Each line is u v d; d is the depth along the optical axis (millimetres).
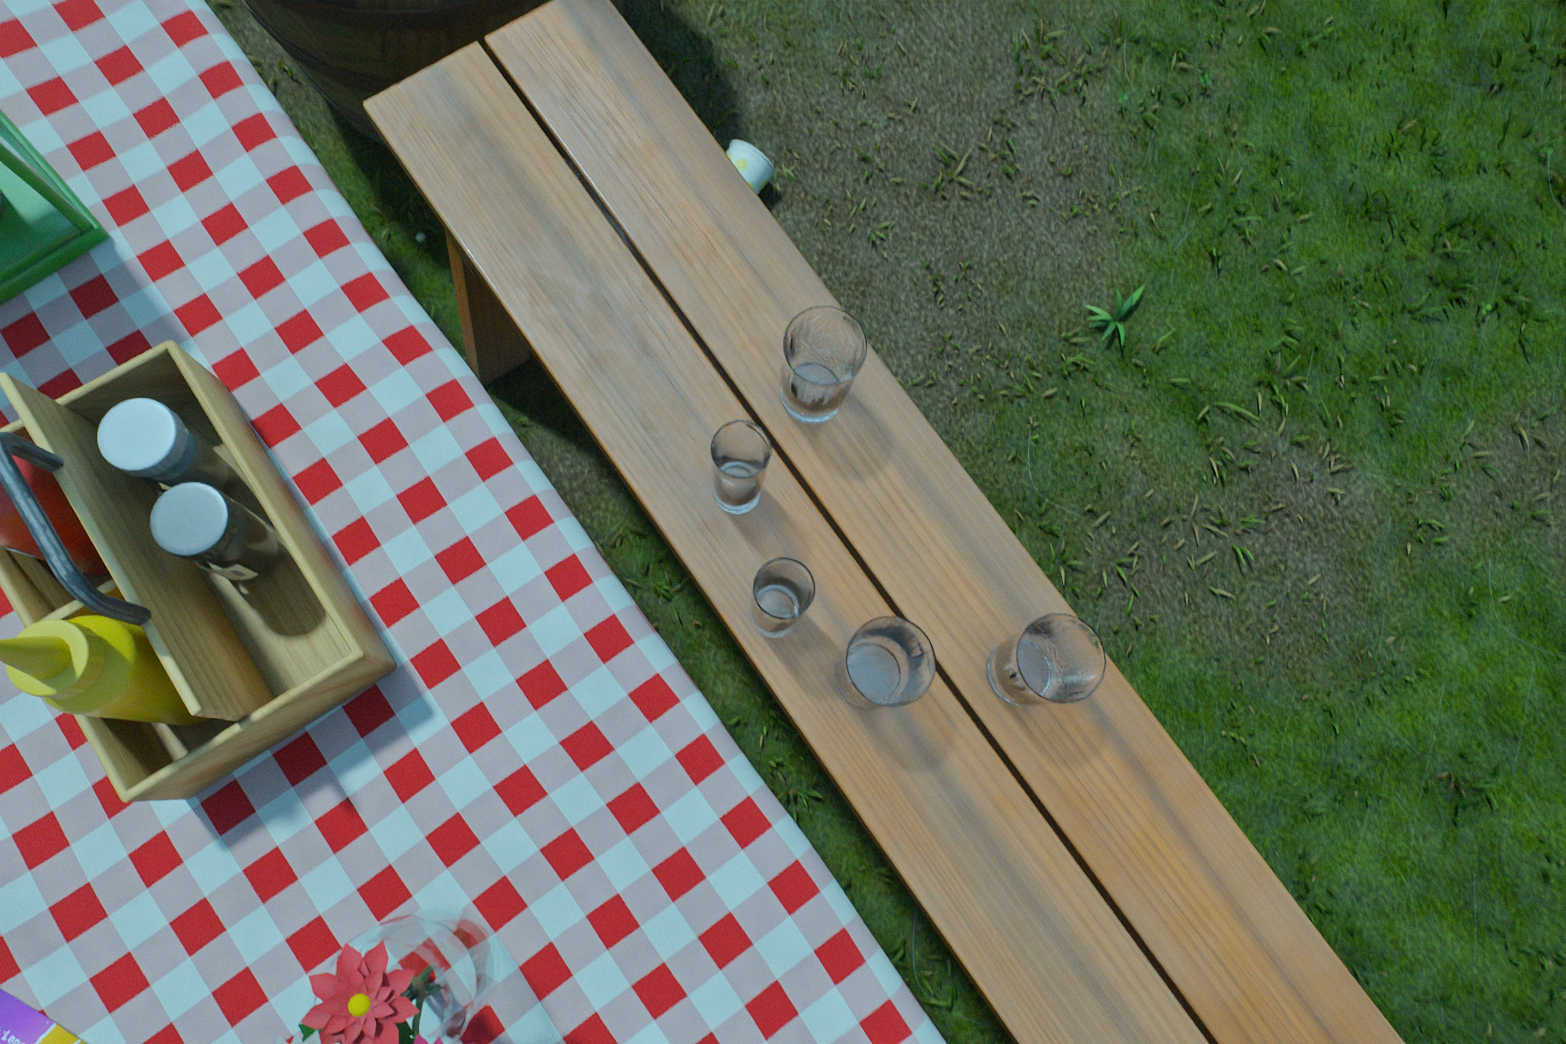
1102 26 1720
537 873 667
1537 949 1429
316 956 648
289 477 714
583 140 1111
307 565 628
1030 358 1562
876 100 1661
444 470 720
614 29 1143
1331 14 1755
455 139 1101
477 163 1096
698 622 1441
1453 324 1638
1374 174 1690
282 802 667
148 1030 633
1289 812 1448
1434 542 1551
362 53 1296
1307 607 1517
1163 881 976
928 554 1033
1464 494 1574
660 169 1109
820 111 1648
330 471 717
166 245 746
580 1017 650
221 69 775
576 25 1141
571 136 1111
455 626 699
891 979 667
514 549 709
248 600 688
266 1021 638
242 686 631
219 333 734
